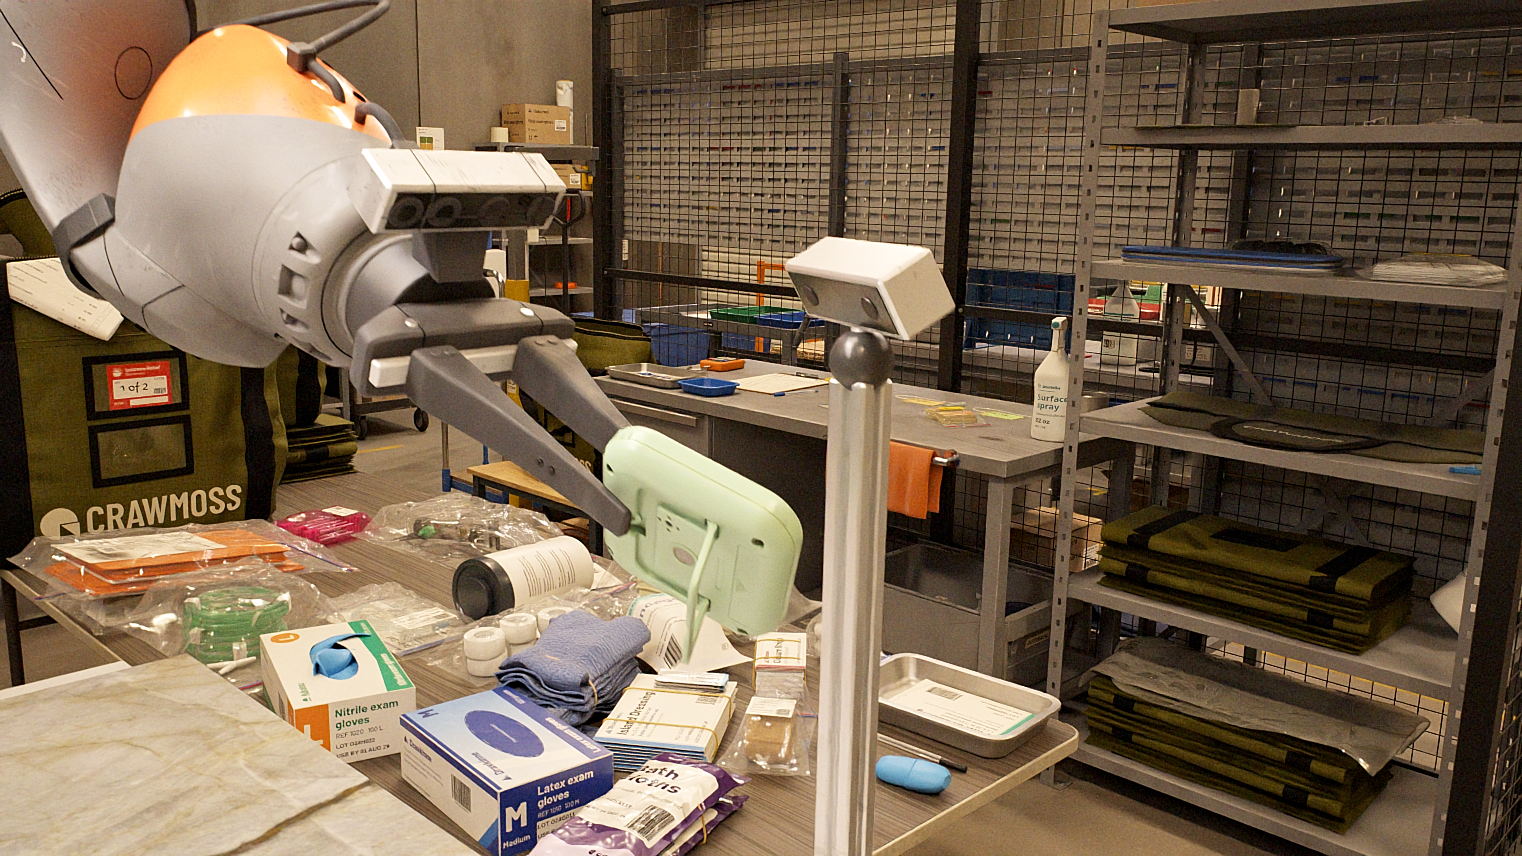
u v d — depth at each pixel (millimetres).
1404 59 2712
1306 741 2526
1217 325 2957
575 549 1867
